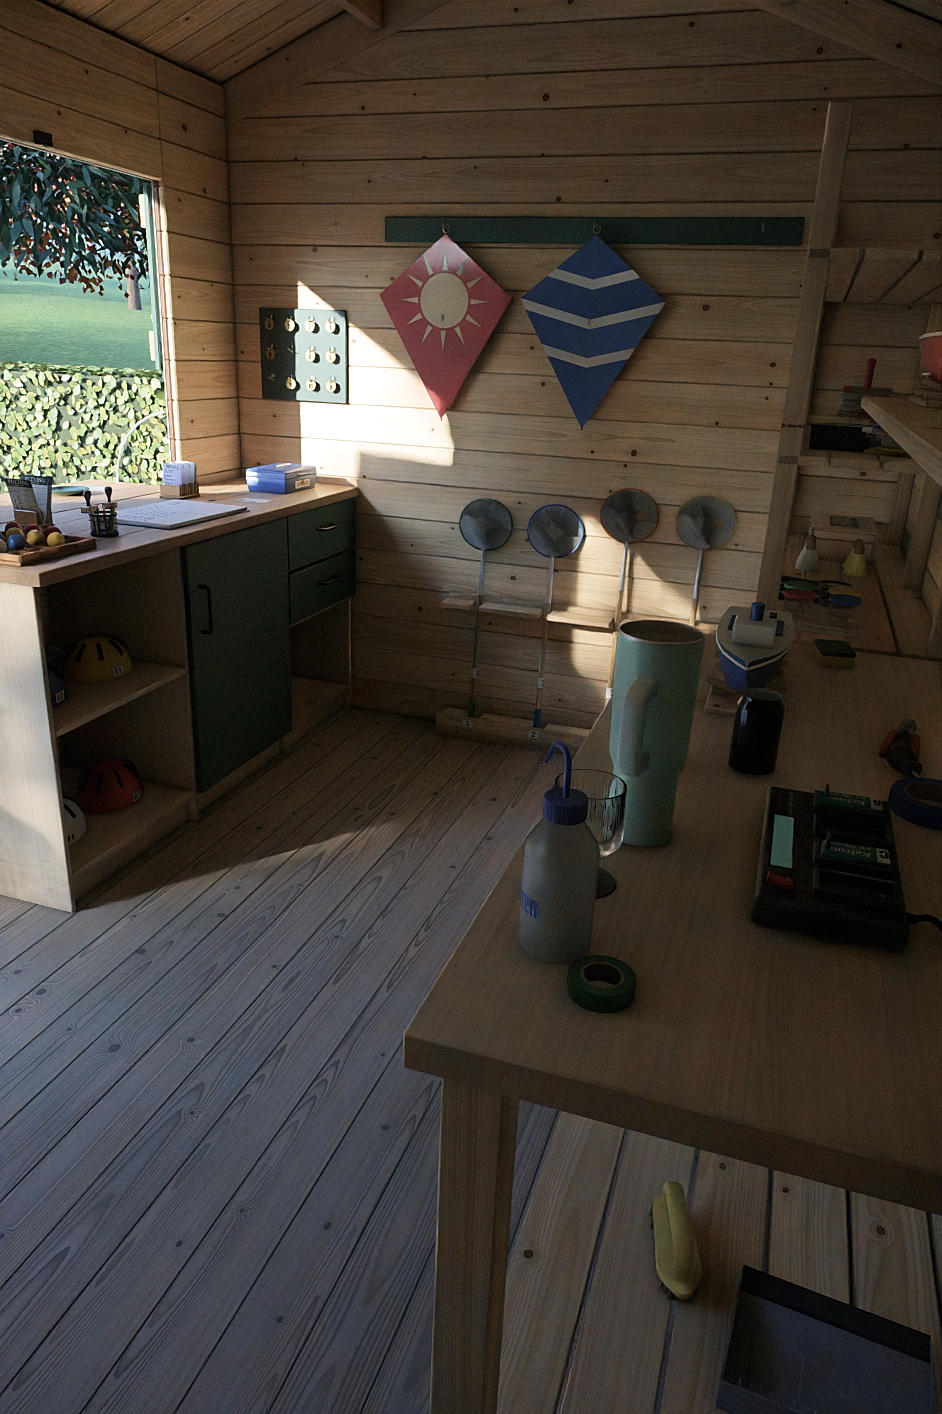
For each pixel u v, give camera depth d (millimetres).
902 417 1134
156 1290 1568
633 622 1147
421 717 4027
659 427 3349
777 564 2024
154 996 2265
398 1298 1572
